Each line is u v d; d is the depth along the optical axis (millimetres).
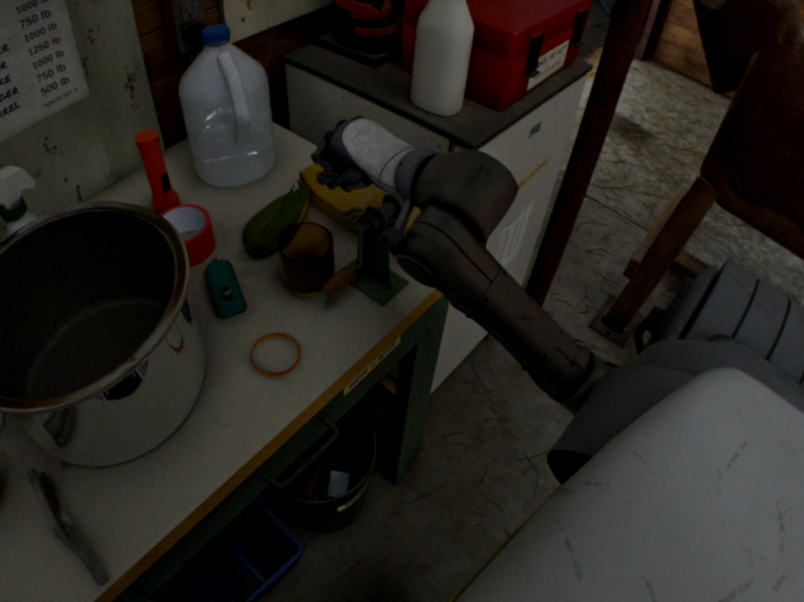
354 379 816
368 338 752
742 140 1335
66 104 765
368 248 775
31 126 735
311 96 1069
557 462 285
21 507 561
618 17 1080
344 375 723
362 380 846
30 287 646
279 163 983
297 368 715
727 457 153
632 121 2892
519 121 971
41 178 800
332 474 1459
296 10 1035
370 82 982
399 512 1492
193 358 640
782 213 1360
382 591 1350
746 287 253
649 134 2821
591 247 2202
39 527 549
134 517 573
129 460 617
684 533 138
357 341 748
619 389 234
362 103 986
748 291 251
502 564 137
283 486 731
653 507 143
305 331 753
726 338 237
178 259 585
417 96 912
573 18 972
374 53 1054
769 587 126
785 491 145
